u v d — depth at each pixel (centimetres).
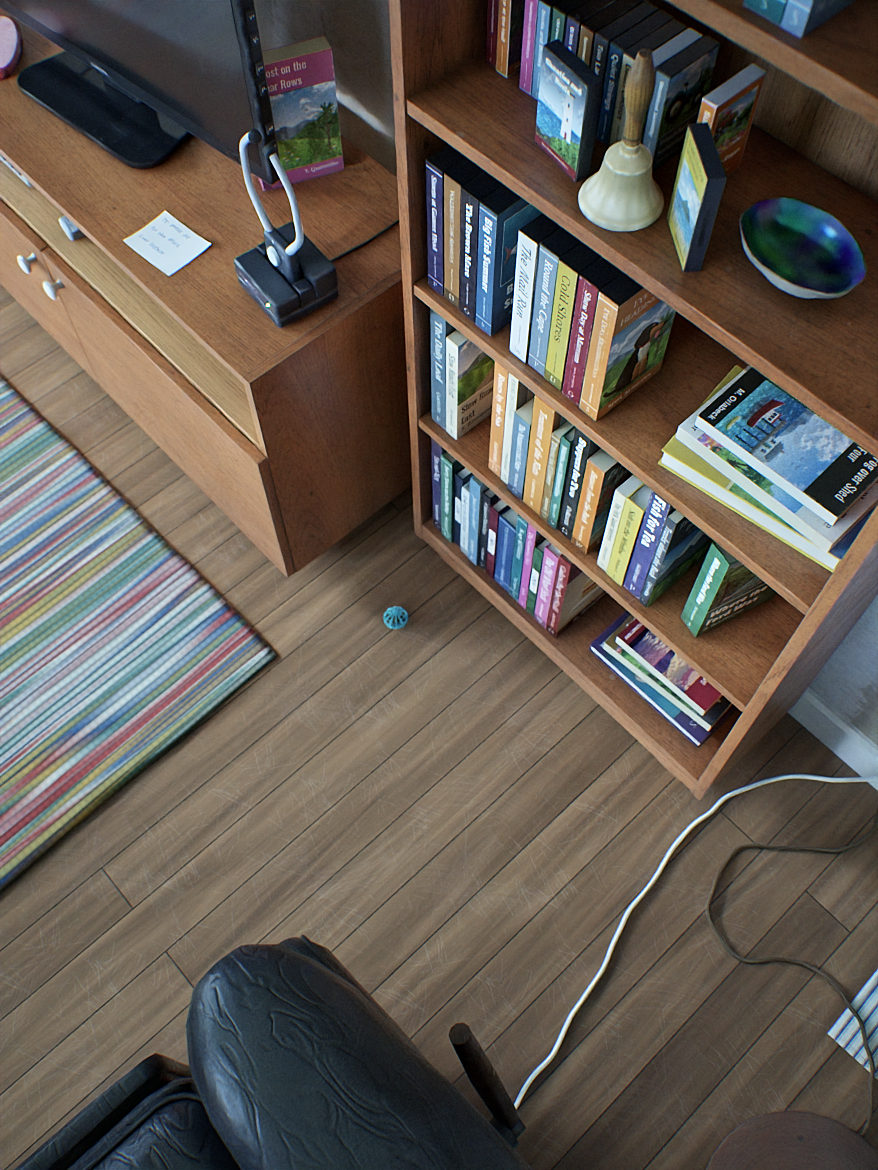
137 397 190.6
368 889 167.8
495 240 118.9
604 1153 150.2
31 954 163.7
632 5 102.9
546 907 166.2
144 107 167.8
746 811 173.1
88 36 159.2
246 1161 99.1
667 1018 158.5
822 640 129.9
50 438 208.9
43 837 171.7
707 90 104.3
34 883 168.8
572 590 164.7
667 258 102.0
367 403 167.8
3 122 168.6
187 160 164.0
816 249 101.4
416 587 193.1
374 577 194.2
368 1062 101.1
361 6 152.3
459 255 126.8
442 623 189.6
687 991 160.2
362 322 152.3
